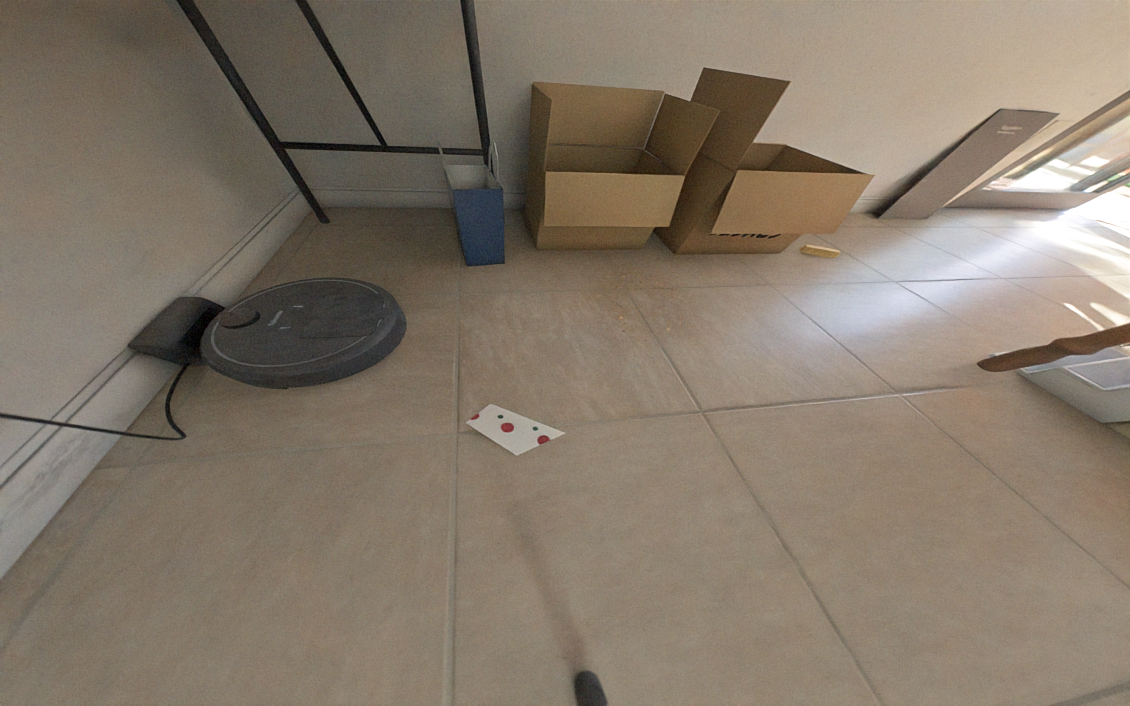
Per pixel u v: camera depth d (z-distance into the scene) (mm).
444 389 515
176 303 497
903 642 326
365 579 333
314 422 458
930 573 372
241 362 434
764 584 354
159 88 531
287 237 822
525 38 656
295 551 347
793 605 342
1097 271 1016
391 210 990
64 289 388
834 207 747
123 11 487
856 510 419
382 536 362
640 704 283
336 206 977
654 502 409
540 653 302
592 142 819
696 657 308
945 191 1153
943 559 384
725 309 728
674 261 876
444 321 634
